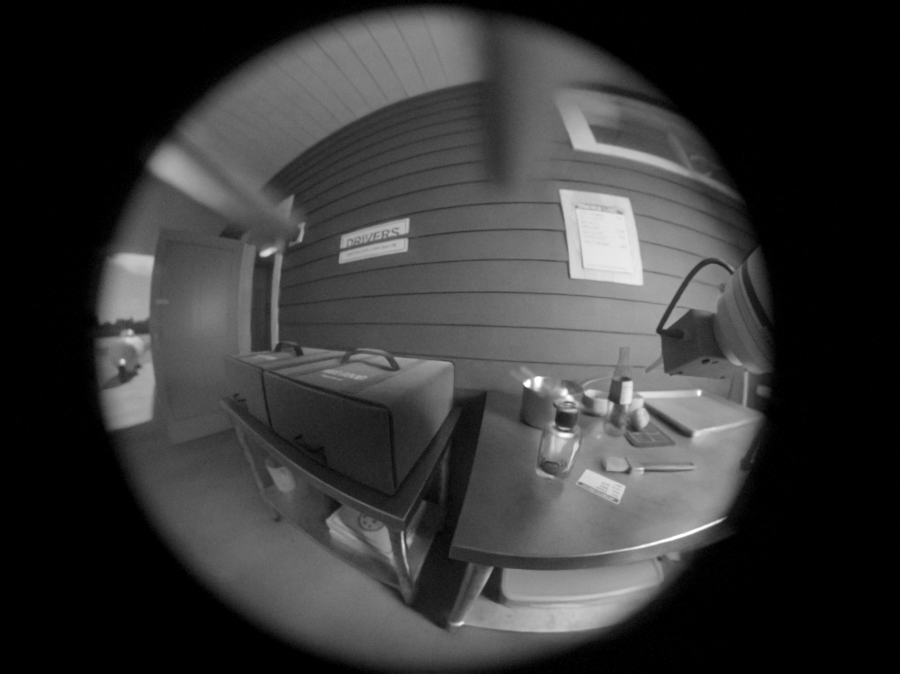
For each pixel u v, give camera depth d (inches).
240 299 57.17
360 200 32.51
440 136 26.29
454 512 31.10
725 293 2.19
